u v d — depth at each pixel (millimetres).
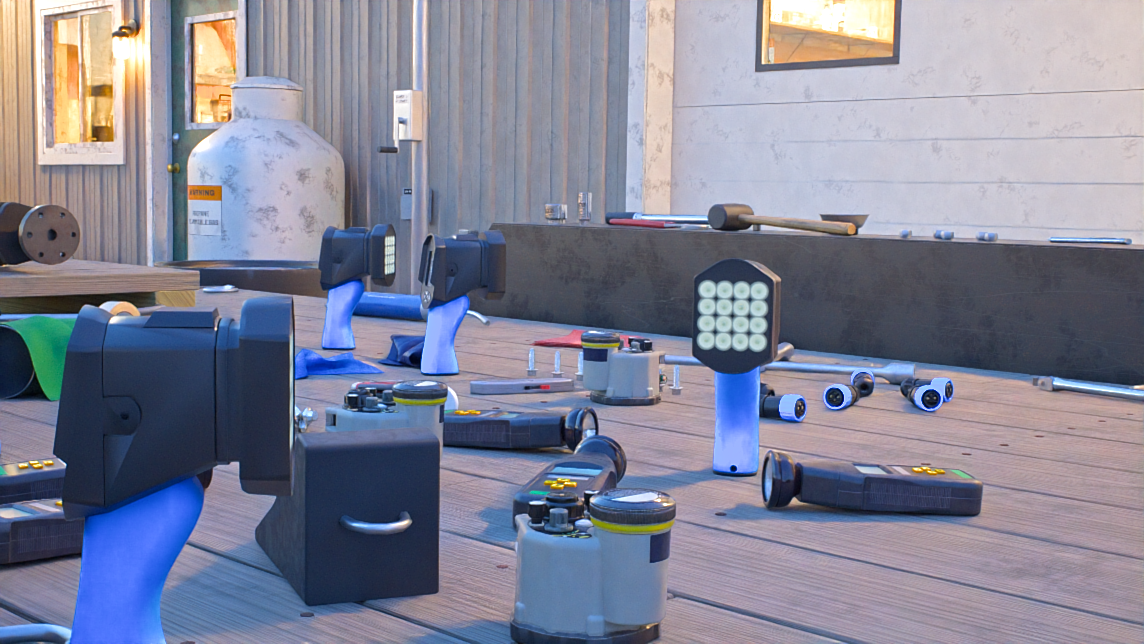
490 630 957
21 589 1034
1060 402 2099
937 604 1040
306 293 4415
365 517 1014
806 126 5444
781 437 1751
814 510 1348
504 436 1615
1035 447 1713
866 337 2725
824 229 2864
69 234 2638
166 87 8502
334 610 996
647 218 3338
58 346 1967
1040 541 1242
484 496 1379
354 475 1008
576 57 6058
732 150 5696
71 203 9271
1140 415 1985
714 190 5771
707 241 2982
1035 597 1066
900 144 5166
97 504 771
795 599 1046
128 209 8763
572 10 6059
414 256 5717
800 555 1174
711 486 1450
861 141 5280
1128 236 4604
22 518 1090
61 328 1985
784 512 1337
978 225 4969
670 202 5936
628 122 5838
